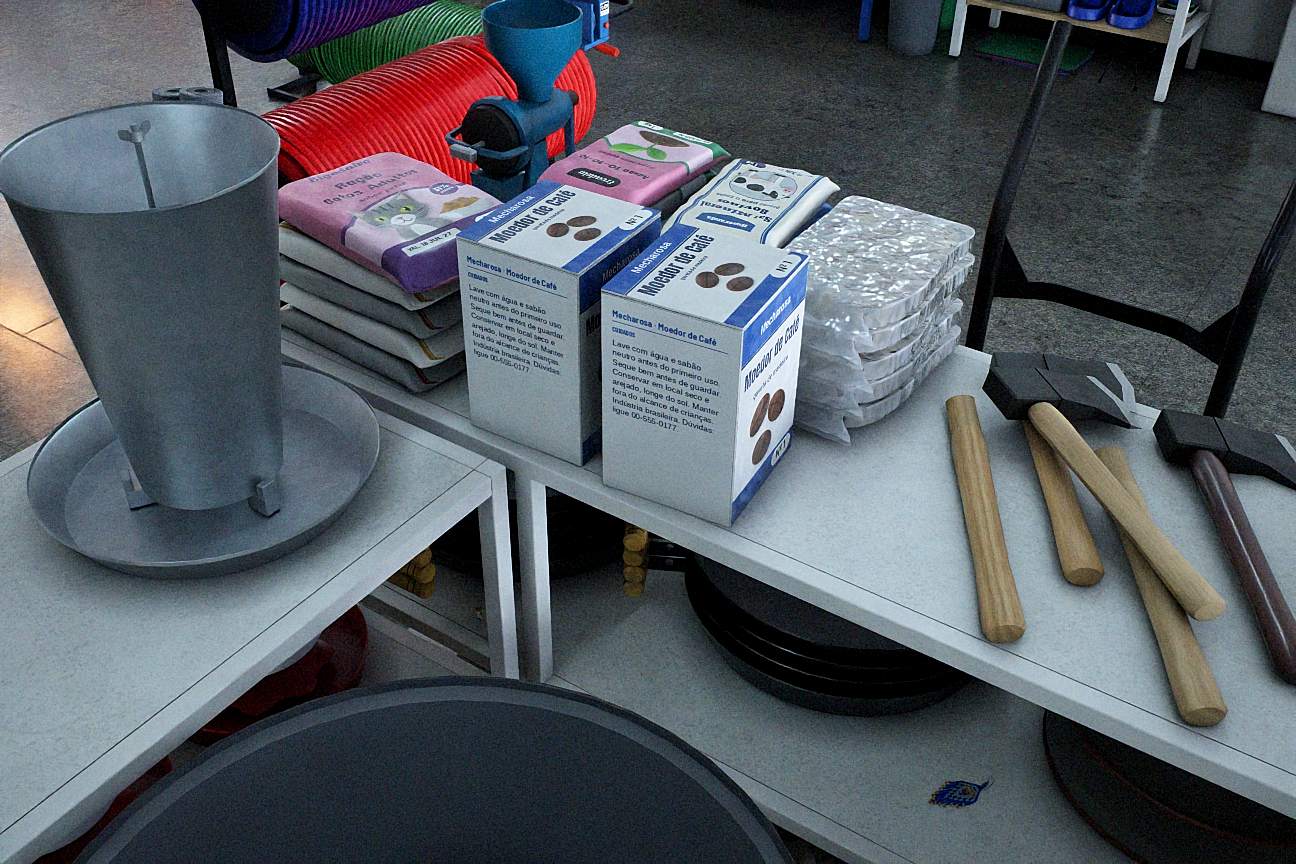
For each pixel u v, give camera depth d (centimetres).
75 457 137.7
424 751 114.5
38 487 130.5
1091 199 415.2
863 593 124.5
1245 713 113.0
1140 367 334.5
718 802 104.6
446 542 171.0
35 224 107.8
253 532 130.1
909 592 124.8
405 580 165.5
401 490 136.2
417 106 299.3
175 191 128.2
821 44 529.3
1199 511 135.6
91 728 109.4
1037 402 141.2
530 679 161.8
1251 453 140.5
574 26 170.7
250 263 115.7
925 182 423.5
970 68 509.7
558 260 127.9
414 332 145.3
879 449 143.5
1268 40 496.3
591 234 132.6
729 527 132.1
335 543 129.2
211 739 150.4
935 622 121.5
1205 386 327.8
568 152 190.9
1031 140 175.9
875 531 132.1
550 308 130.2
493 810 117.1
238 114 123.0
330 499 134.6
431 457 140.9
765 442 134.5
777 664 152.0
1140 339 345.8
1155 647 119.3
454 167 304.7
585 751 112.5
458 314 149.1
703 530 131.7
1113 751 138.9
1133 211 408.6
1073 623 121.7
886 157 439.1
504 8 177.5
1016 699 160.6
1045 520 134.0
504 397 140.6
